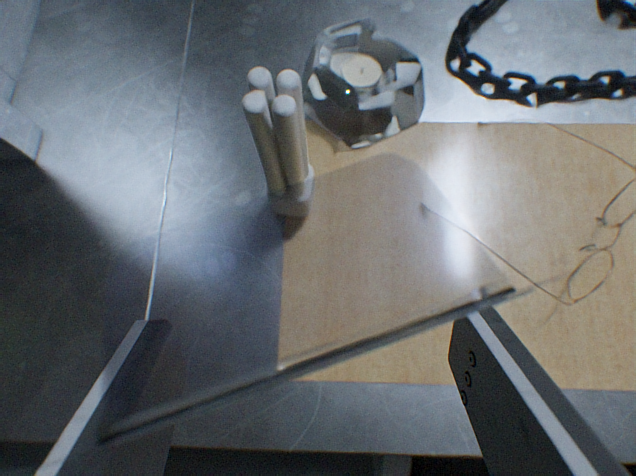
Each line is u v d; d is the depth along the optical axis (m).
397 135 0.384
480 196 0.363
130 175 0.380
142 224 0.365
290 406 0.318
